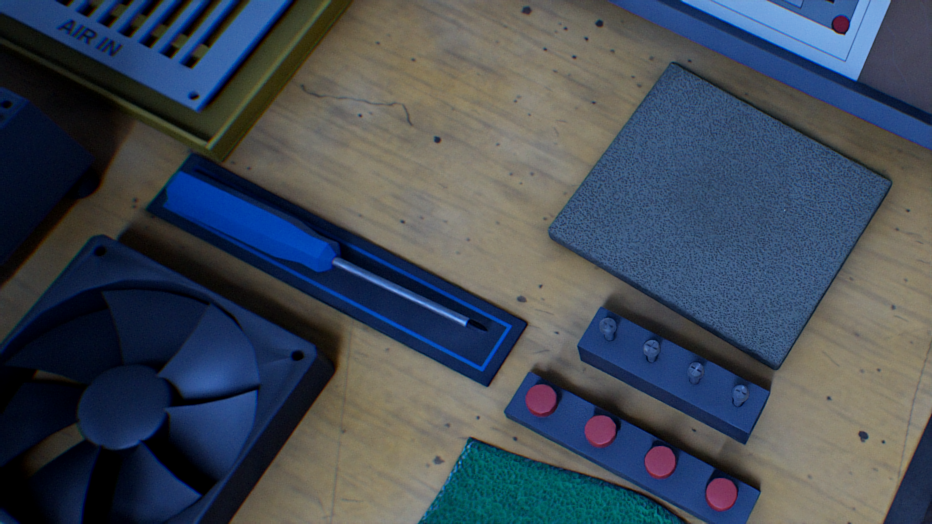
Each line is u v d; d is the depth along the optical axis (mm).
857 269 462
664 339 423
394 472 420
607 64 496
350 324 443
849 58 470
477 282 452
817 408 437
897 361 447
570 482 421
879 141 487
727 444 430
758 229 456
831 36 467
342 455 422
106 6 481
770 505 421
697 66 498
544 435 424
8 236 423
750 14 477
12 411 411
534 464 423
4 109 399
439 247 458
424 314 443
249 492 413
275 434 410
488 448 424
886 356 447
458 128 480
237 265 450
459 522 413
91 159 445
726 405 413
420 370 436
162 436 407
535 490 419
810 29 469
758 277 448
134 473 402
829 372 444
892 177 480
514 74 492
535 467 422
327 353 438
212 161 468
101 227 454
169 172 465
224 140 461
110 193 460
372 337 441
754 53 475
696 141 472
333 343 439
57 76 473
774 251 453
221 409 406
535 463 423
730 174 466
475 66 493
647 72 496
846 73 475
